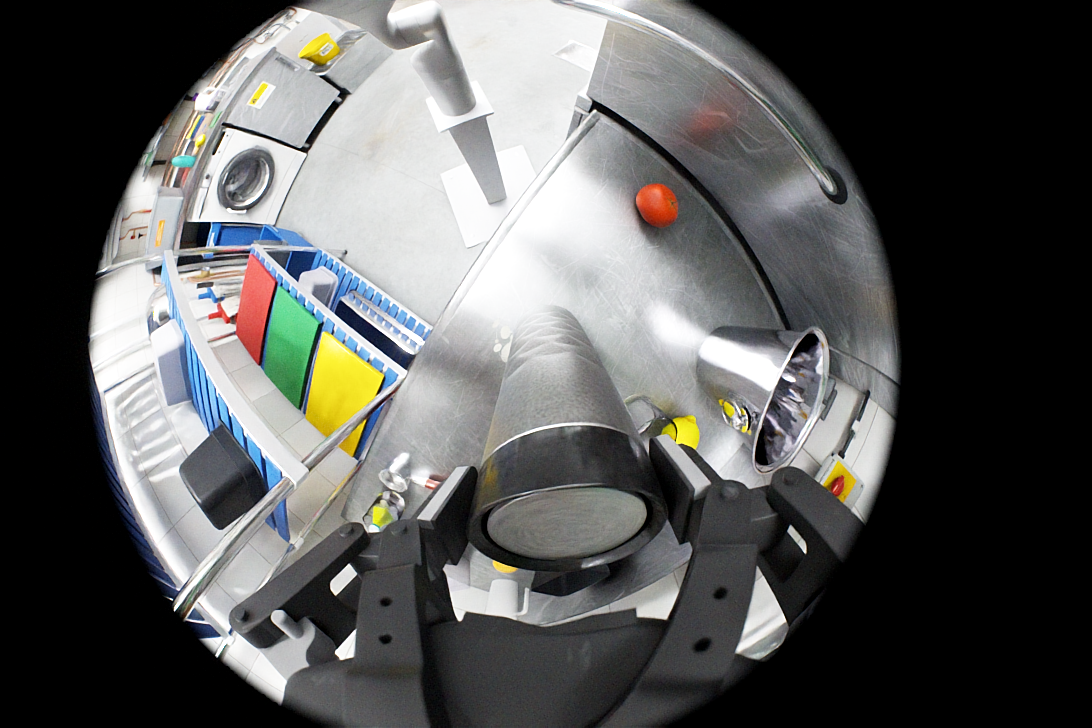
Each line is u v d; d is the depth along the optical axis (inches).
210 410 10.71
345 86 29.47
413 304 51.02
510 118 36.23
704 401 13.93
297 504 21.41
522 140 37.86
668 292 12.38
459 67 9.37
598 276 12.80
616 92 7.25
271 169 32.81
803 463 7.11
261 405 27.49
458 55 8.17
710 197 10.76
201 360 9.31
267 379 31.61
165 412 11.24
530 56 28.35
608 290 12.95
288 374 27.96
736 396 8.30
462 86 11.57
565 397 3.41
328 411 28.49
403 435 17.69
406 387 16.31
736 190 7.34
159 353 6.51
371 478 19.98
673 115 6.25
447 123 15.81
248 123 16.05
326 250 42.11
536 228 12.48
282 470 10.09
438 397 16.26
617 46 3.72
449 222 45.07
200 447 7.78
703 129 5.59
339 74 24.09
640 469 2.28
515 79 31.97
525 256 13.03
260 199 36.28
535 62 29.11
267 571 11.62
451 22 22.71
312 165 42.36
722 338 10.64
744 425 7.45
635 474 2.17
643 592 13.45
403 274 49.33
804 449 7.58
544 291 13.47
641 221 11.42
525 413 3.42
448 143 39.48
